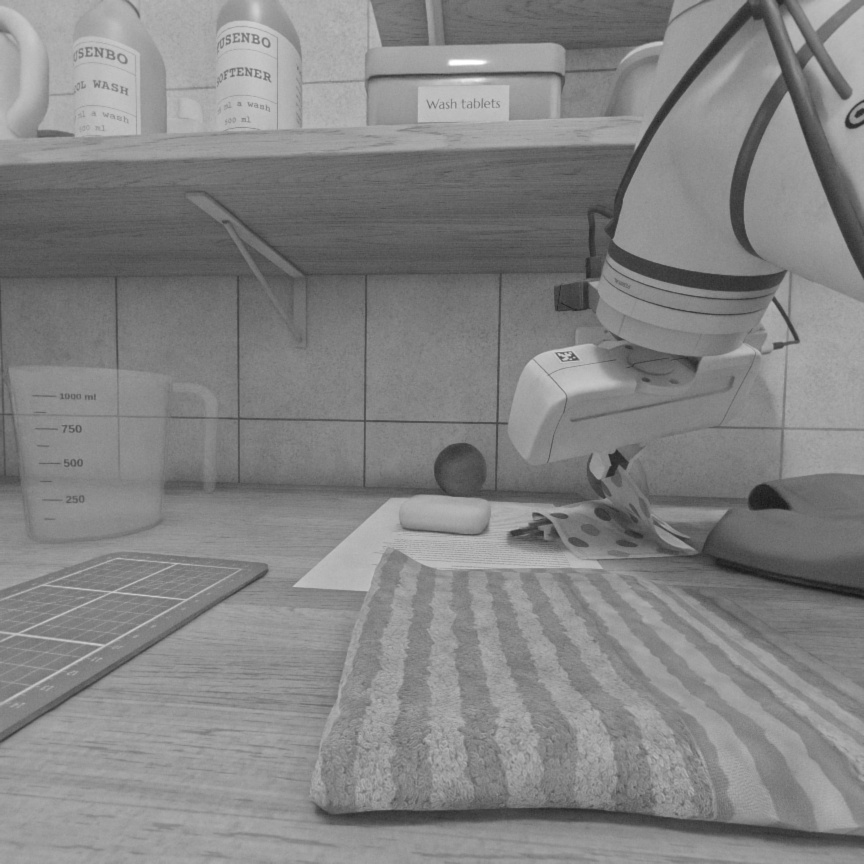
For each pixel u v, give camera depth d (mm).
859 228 138
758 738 128
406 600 216
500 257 564
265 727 154
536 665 167
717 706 142
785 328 603
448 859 109
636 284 252
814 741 129
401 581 234
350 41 634
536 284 628
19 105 435
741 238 198
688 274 232
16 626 214
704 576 308
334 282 651
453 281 637
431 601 221
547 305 628
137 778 132
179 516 455
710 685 156
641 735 123
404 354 648
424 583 241
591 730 124
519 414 317
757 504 486
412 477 655
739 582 298
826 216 151
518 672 162
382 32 586
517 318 632
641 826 119
